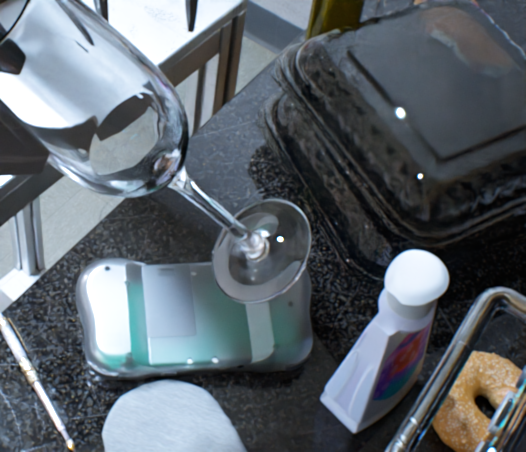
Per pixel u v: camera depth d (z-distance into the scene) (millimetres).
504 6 1018
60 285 796
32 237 1666
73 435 711
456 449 684
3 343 761
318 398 726
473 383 704
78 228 1970
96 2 483
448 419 685
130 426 712
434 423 698
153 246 820
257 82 943
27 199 866
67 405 726
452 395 695
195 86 1056
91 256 814
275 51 2291
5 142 367
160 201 850
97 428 714
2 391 734
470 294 783
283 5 2196
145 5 964
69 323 773
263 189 857
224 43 989
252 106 922
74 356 753
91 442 707
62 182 2047
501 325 762
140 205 848
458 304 777
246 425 713
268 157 881
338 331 764
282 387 733
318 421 714
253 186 860
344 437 705
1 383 739
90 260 811
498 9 1015
